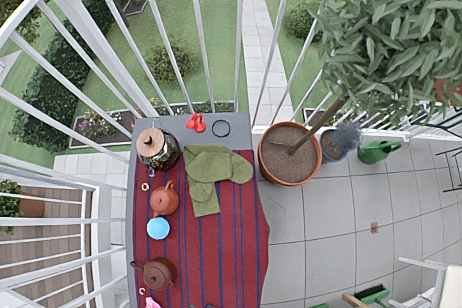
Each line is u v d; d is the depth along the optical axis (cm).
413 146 117.0
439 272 57.3
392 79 17.9
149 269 43.6
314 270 95.5
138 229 52.5
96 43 38.3
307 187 109.2
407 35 13.4
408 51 13.4
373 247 97.3
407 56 13.7
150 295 46.8
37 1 16.4
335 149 90.0
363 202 105.9
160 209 47.7
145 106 75.7
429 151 115.9
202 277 49.0
